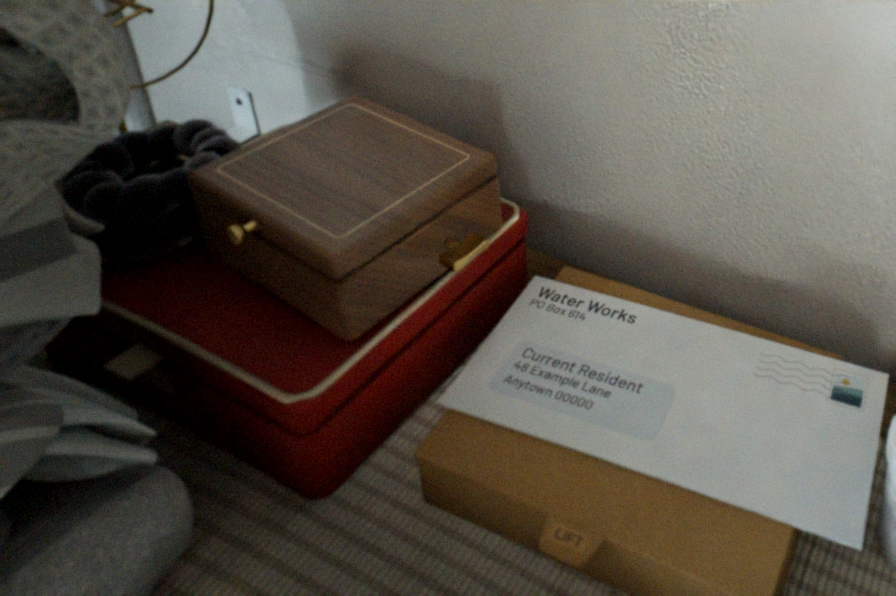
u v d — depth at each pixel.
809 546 0.431
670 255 0.599
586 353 0.489
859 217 0.514
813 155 0.512
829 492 0.415
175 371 0.460
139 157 0.533
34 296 0.334
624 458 0.428
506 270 0.549
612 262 0.628
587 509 0.405
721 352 0.493
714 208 0.564
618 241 0.617
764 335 0.508
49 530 0.384
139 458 0.392
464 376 0.472
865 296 0.536
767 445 0.438
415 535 0.431
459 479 0.424
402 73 0.649
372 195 0.468
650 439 0.439
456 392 0.462
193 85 0.781
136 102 0.815
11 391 0.361
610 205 0.606
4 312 0.326
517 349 0.490
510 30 0.583
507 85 0.605
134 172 0.539
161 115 0.825
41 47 0.313
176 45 0.767
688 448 0.434
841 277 0.538
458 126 0.645
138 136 0.536
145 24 0.775
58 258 0.342
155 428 0.488
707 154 0.548
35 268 0.335
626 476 0.421
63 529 0.383
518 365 0.480
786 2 0.479
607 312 0.519
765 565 0.383
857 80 0.478
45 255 0.338
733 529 0.398
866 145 0.492
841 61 0.478
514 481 0.417
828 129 0.500
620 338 0.500
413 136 0.524
